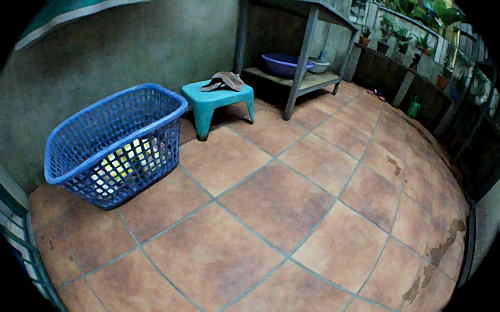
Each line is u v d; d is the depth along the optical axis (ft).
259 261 1.317
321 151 2.538
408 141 3.270
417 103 4.234
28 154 0.905
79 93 1.390
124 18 1.173
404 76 4.237
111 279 0.829
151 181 1.724
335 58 6.464
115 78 1.726
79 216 1.219
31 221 0.696
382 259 1.240
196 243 1.386
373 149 2.761
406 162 2.611
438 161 2.863
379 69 5.297
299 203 1.842
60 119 1.301
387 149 2.837
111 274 0.876
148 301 0.787
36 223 0.750
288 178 2.097
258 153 2.368
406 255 1.198
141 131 1.175
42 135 1.096
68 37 0.724
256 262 1.307
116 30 1.231
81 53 1.062
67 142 1.280
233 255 1.343
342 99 4.318
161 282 0.999
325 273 1.209
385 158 2.610
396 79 4.954
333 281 1.126
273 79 2.856
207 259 1.279
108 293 0.673
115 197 1.359
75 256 0.818
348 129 3.134
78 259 0.812
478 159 2.235
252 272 1.224
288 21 3.195
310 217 1.713
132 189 1.524
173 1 1.433
